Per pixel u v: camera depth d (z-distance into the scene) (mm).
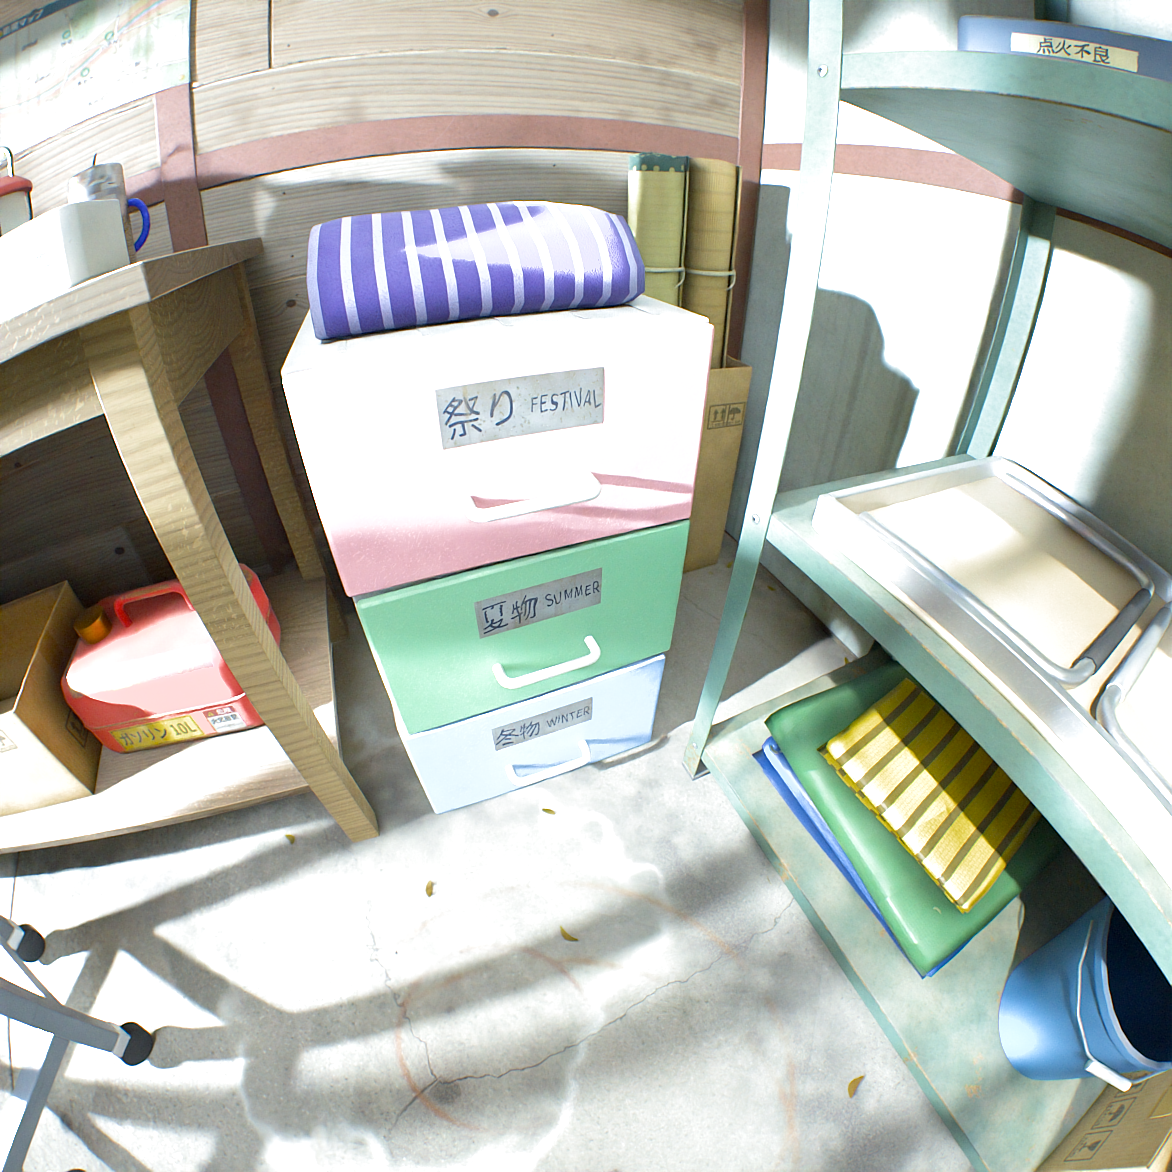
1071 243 415
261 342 744
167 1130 323
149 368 295
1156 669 318
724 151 821
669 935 640
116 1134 280
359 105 576
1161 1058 173
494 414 436
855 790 603
